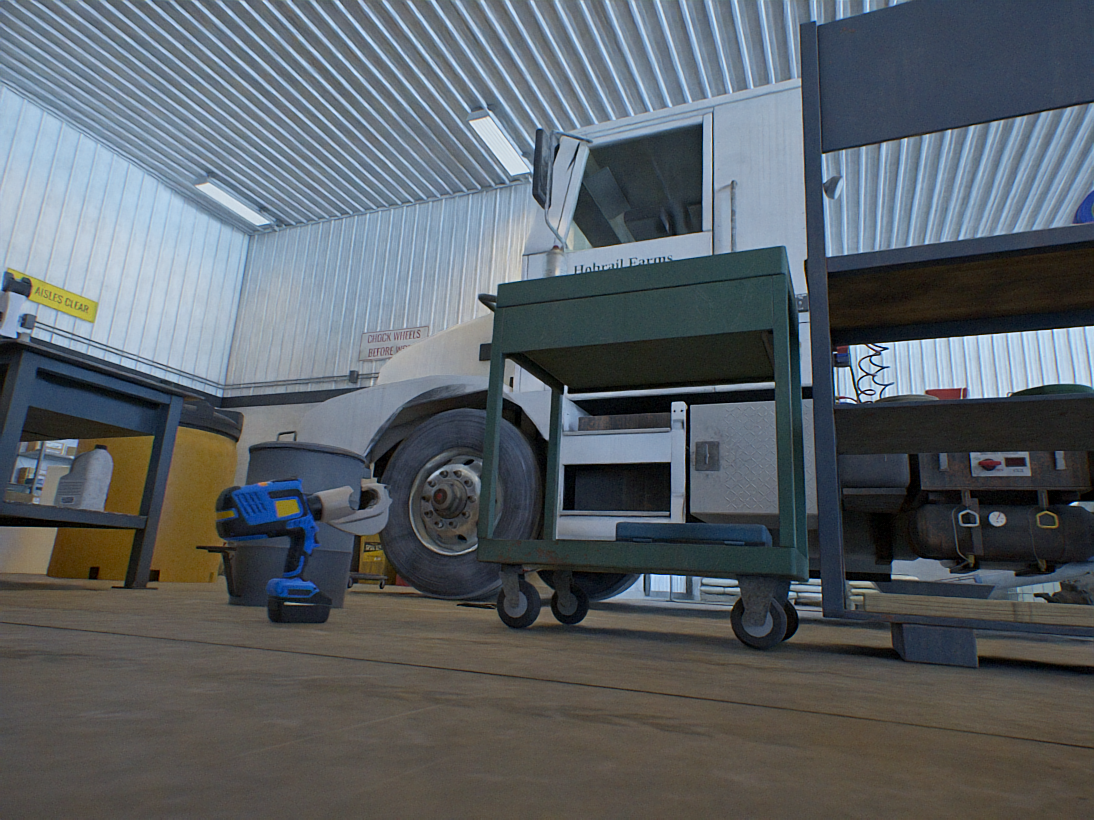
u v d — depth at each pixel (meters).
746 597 1.420
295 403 10.486
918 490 3.107
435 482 3.820
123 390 2.943
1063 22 1.532
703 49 7.317
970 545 2.931
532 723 0.523
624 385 2.054
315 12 7.138
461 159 9.436
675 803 0.346
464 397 4.321
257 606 2.000
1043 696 0.917
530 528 3.580
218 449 4.730
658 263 1.655
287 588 1.421
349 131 8.984
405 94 8.244
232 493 1.390
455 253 10.005
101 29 7.562
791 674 0.977
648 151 4.324
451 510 3.686
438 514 3.754
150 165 10.034
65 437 3.386
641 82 7.834
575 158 4.215
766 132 3.751
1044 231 1.426
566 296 1.733
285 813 0.302
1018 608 1.345
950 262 1.504
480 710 0.564
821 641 1.840
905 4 1.683
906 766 0.460
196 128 9.128
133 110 8.852
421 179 9.912
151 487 3.048
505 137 8.573
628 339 1.637
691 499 3.243
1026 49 1.548
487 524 1.662
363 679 0.698
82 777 0.341
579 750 0.445
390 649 0.999
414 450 3.972
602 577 5.464
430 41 7.416
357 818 0.300
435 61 7.697
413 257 10.302
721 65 7.483
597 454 3.453
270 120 8.855
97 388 2.969
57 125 9.050
